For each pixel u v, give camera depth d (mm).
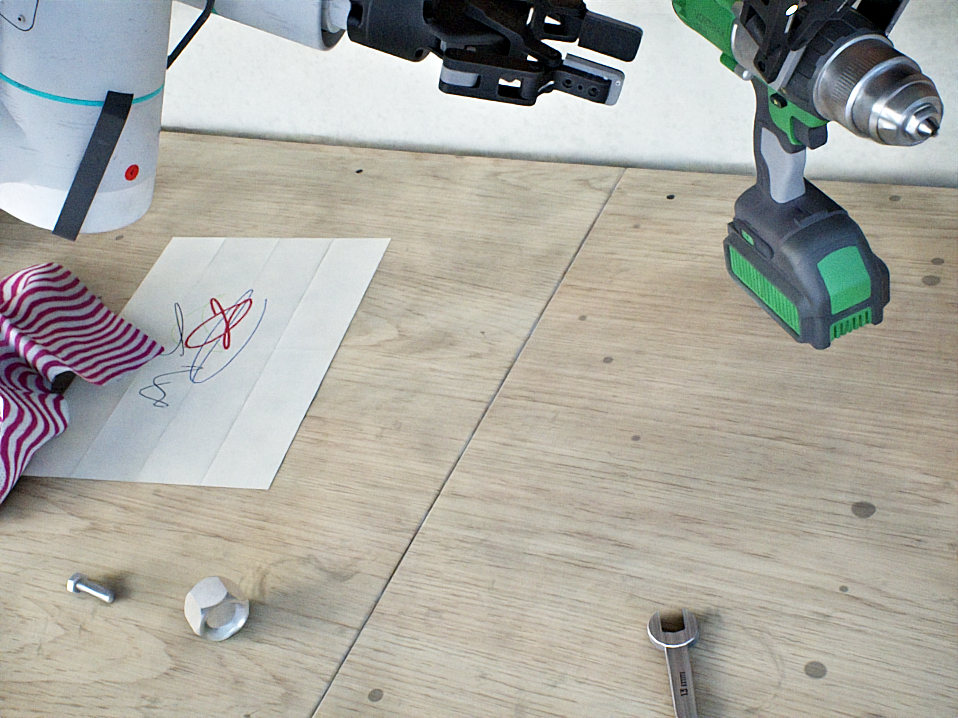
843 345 909
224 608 802
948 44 991
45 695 805
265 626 812
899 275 954
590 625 766
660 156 1149
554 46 1126
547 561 809
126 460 955
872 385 874
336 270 1091
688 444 863
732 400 887
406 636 785
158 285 1122
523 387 936
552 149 1191
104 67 741
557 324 984
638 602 773
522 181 1143
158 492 923
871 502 799
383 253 1097
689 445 862
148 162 806
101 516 916
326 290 1072
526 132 1192
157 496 920
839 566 767
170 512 906
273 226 1162
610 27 807
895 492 801
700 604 764
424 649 775
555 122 1172
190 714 773
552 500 847
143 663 808
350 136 1281
